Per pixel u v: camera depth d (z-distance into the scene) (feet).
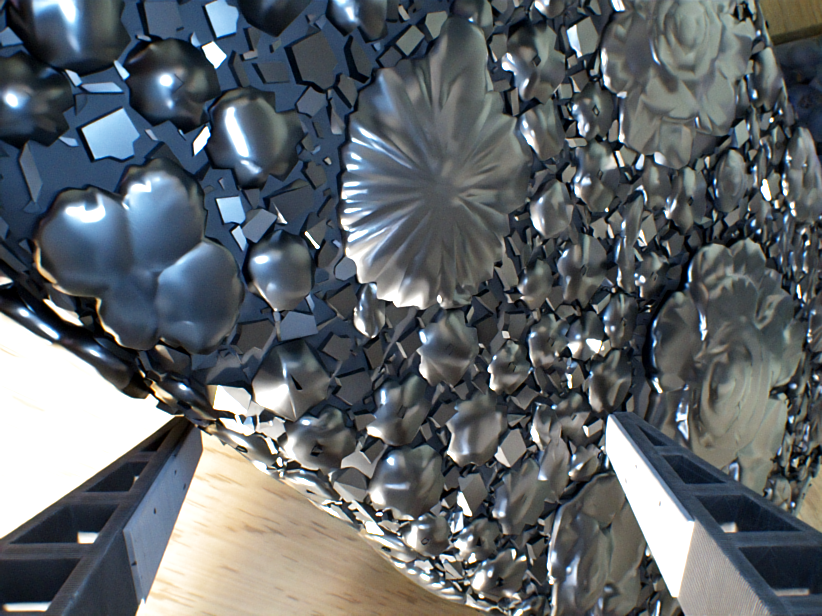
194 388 0.268
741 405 0.515
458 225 0.317
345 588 0.678
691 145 0.435
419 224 0.302
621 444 0.403
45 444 0.484
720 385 0.485
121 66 0.222
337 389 0.297
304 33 0.263
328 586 0.664
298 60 0.259
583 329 0.397
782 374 0.568
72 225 0.215
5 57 0.202
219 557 0.585
